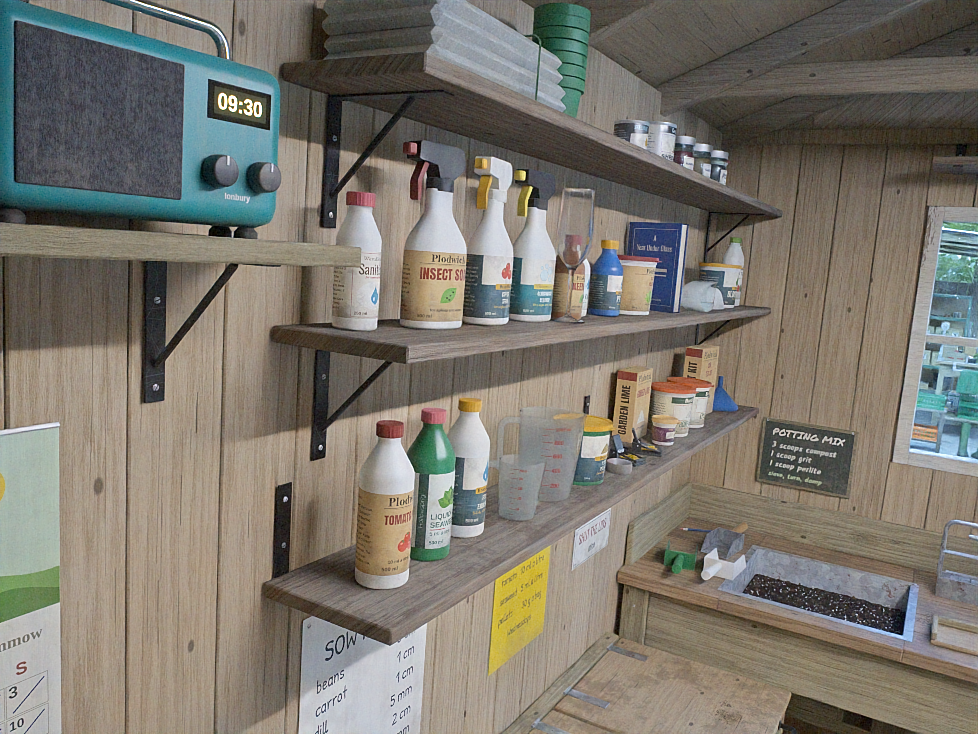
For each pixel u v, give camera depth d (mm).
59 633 730
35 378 700
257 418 938
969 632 1876
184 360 836
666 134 1636
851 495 2398
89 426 752
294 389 985
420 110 1025
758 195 2466
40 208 574
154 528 831
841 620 1918
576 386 1742
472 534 1179
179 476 851
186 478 859
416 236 998
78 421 741
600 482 1517
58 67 556
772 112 2387
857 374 2378
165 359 792
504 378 1452
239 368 903
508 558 1113
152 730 863
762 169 2454
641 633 2139
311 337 903
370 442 1132
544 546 1208
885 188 2284
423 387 1229
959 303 12210
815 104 2325
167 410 826
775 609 1959
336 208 998
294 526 1018
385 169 1080
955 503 2258
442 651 1389
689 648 2083
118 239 543
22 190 552
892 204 2279
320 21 939
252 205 712
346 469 1094
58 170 566
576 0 1426
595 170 1558
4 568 677
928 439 8231
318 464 1042
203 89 655
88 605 775
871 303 2328
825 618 1924
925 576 2253
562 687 1829
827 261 2380
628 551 2171
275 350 948
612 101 1707
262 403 941
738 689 1879
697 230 2373
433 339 912
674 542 2387
